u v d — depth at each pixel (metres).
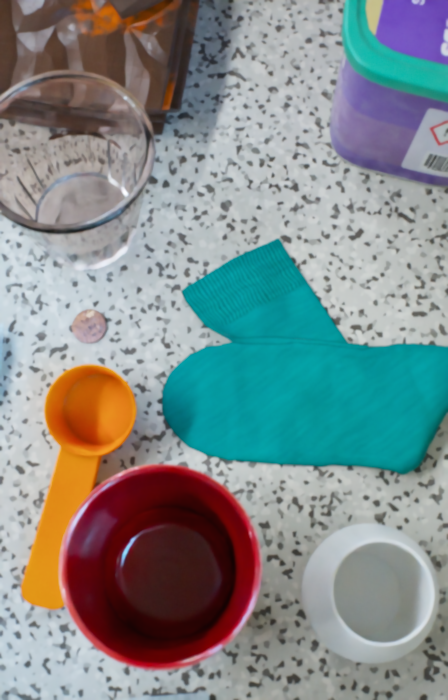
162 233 0.518
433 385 0.483
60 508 0.458
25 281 0.509
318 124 0.538
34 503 0.476
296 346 0.486
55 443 0.485
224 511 0.400
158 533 0.466
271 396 0.489
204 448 0.484
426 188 0.528
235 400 0.490
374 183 0.528
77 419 0.484
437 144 0.476
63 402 0.482
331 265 0.514
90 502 0.369
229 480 0.481
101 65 0.502
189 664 0.352
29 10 0.507
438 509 0.479
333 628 0.413
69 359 0.497
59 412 0.476
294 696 0.453
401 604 0.462
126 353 0.499
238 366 0.491
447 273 0.514
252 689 0.454
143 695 0.452
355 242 0.518
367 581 0.466
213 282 0.507
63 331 0.501
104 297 0.507
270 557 0.471
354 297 0.509
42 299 0.506
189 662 0.352
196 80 0.544
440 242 0.519
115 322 0.503
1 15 0.507
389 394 0.481
